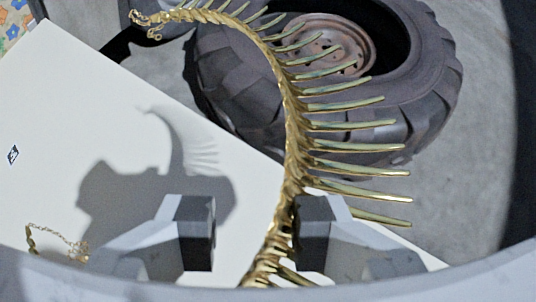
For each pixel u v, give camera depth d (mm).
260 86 938
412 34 1151
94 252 60
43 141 396
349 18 1637
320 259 85
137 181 377
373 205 1126
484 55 1650
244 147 409
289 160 82
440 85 982
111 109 429
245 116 977
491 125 1356
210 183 382
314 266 86
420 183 1178
